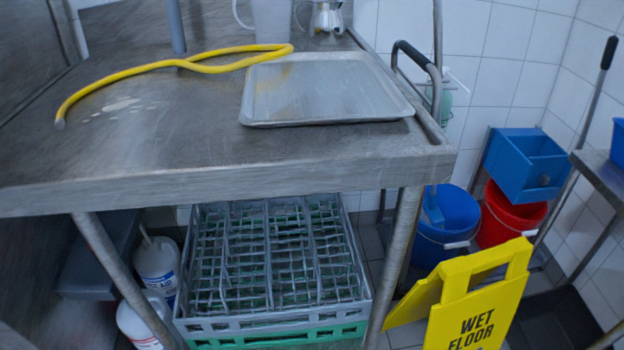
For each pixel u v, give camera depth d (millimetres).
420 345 1083
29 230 609
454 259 640
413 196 506
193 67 652
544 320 1112
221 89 599
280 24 914
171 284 1099
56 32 737
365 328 939
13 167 414
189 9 845
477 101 1182
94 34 830
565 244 1173
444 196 1239
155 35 873
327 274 1077
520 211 1276
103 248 501
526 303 1058
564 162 984
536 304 1079
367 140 459
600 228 984
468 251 1234
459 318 688
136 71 683
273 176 408
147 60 768
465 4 941
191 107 542
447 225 1284
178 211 1336
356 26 962
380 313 736
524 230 1096
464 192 1175
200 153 433
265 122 457
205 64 715
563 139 1153
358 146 447
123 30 843
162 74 678
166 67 714
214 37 906
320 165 407
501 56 1069
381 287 677
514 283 698
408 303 818
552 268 1245
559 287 1055
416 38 1005
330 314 860
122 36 854
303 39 863
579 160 657
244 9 871
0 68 552
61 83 692
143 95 592
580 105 1037
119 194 393
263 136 466
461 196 1191
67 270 716
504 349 1044
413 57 754
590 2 895
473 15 966
